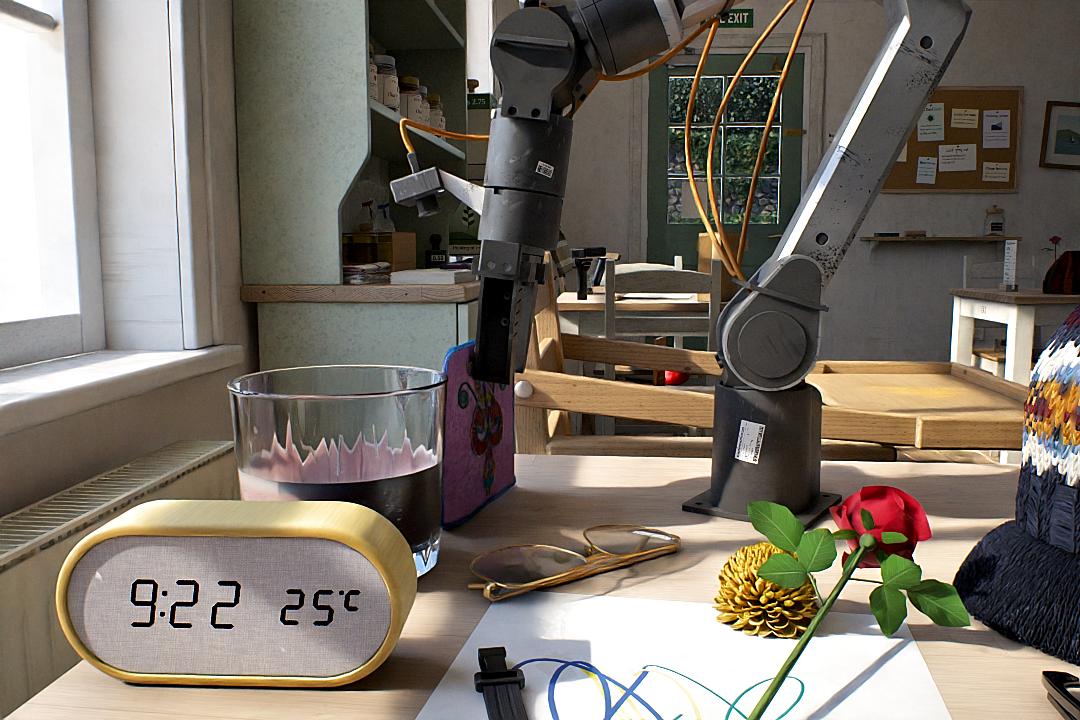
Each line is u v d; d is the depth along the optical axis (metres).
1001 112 5.055
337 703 0.370
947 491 0.691
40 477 0.921
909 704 0.367
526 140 0.608
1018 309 3.530
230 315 1.375
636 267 3.974
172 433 1.198
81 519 0.793
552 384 0.873
